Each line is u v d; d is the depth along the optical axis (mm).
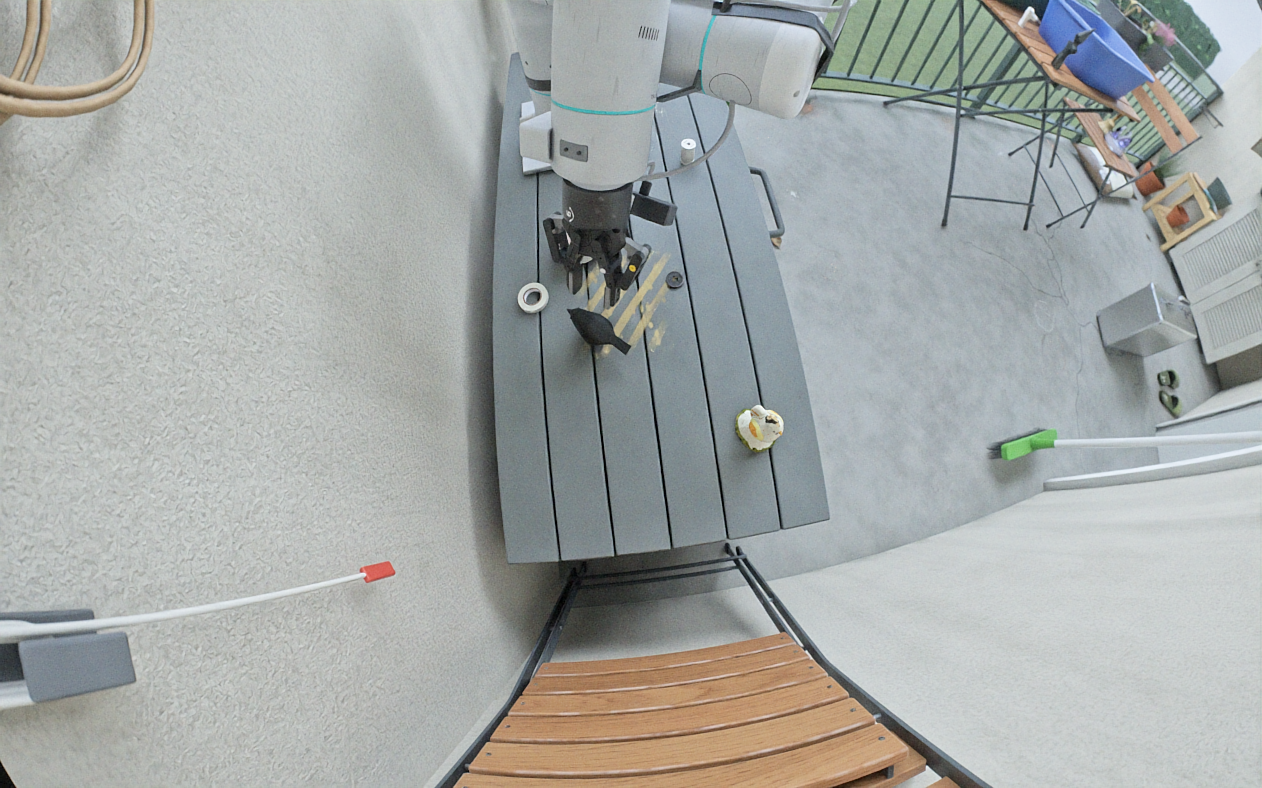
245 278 208
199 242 163
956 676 339
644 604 976
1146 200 1450
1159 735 89
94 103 53
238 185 192
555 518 553
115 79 60
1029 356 1163
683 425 577
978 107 1403
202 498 156
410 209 473
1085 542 518
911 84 1356
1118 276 1271
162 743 67
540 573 858
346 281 338
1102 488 773
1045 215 1336
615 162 349
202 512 154
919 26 1062
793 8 273
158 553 114
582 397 588
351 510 309
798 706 319
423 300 505
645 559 1032
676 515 547
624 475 560
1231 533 209
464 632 463
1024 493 1042
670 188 680
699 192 675
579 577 882
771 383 591
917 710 308
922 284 1228
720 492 569
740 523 543
